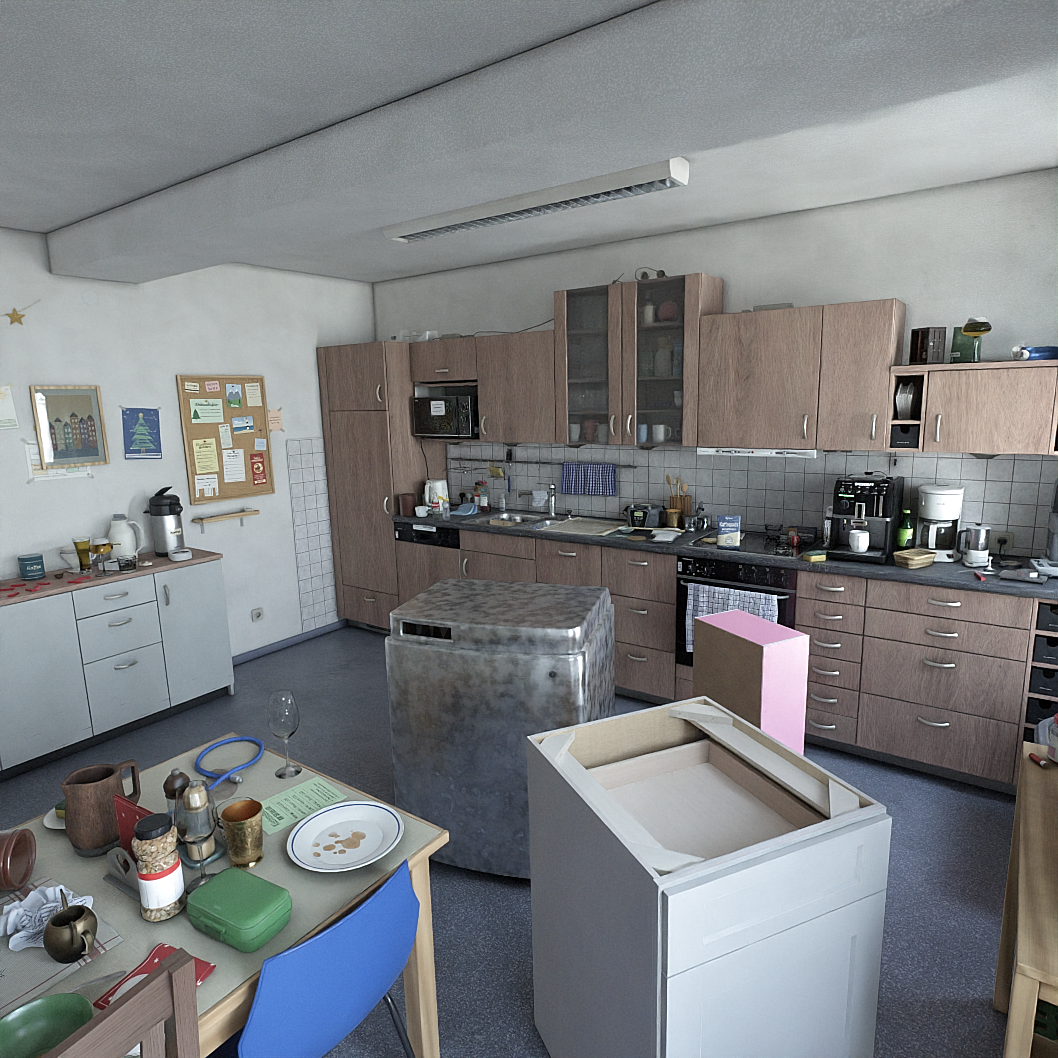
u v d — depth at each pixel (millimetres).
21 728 3289
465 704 2415
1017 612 2765
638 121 1784
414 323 5170
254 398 4621
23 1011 1107
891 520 3142
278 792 1806
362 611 5167
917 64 1508
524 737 2380
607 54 1683
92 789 1540
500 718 2386
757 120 1798
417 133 2061
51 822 1675
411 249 4186
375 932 1365
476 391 4916
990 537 3251
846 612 3148
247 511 4581
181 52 1774
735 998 1341
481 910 2387
